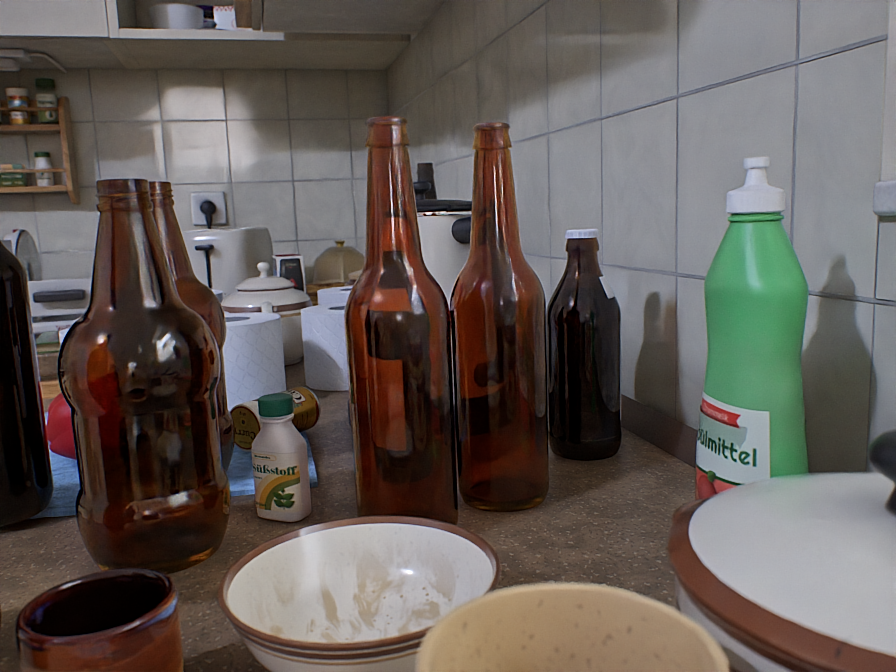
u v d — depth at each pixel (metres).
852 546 0.243
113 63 1.766
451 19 1.330
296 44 1.645
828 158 0.491
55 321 1.510
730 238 0.431
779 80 0.530
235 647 0.393
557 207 0.933
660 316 0.712
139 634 0.306
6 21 1.475
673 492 0.578
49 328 1.503
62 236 1.852
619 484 0.599
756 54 0.551
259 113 1.920
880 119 0.448
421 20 1.481
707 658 0.210
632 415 0.744
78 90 1.816
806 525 0.260
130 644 0.304
